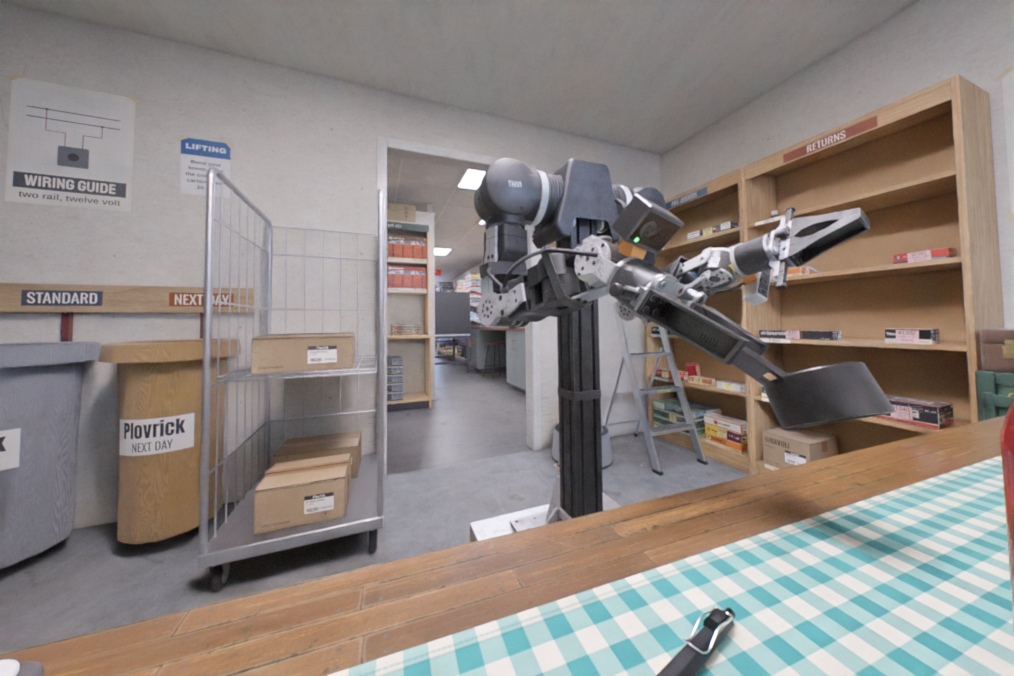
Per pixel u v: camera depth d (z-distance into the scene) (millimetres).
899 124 1530
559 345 668
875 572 209
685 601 189
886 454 392
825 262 1838
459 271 9381
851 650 160
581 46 1759
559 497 667
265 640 170
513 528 714
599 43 1741
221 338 1658
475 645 165
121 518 1293
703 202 2513
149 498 1294
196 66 1728
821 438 1754
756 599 190
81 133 1557
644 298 311
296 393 1836
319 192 1916
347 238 1961
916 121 1508
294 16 1568
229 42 1708
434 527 1478
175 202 1675
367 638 170
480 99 2167
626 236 371
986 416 1104
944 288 1453
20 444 1200
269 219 1726
